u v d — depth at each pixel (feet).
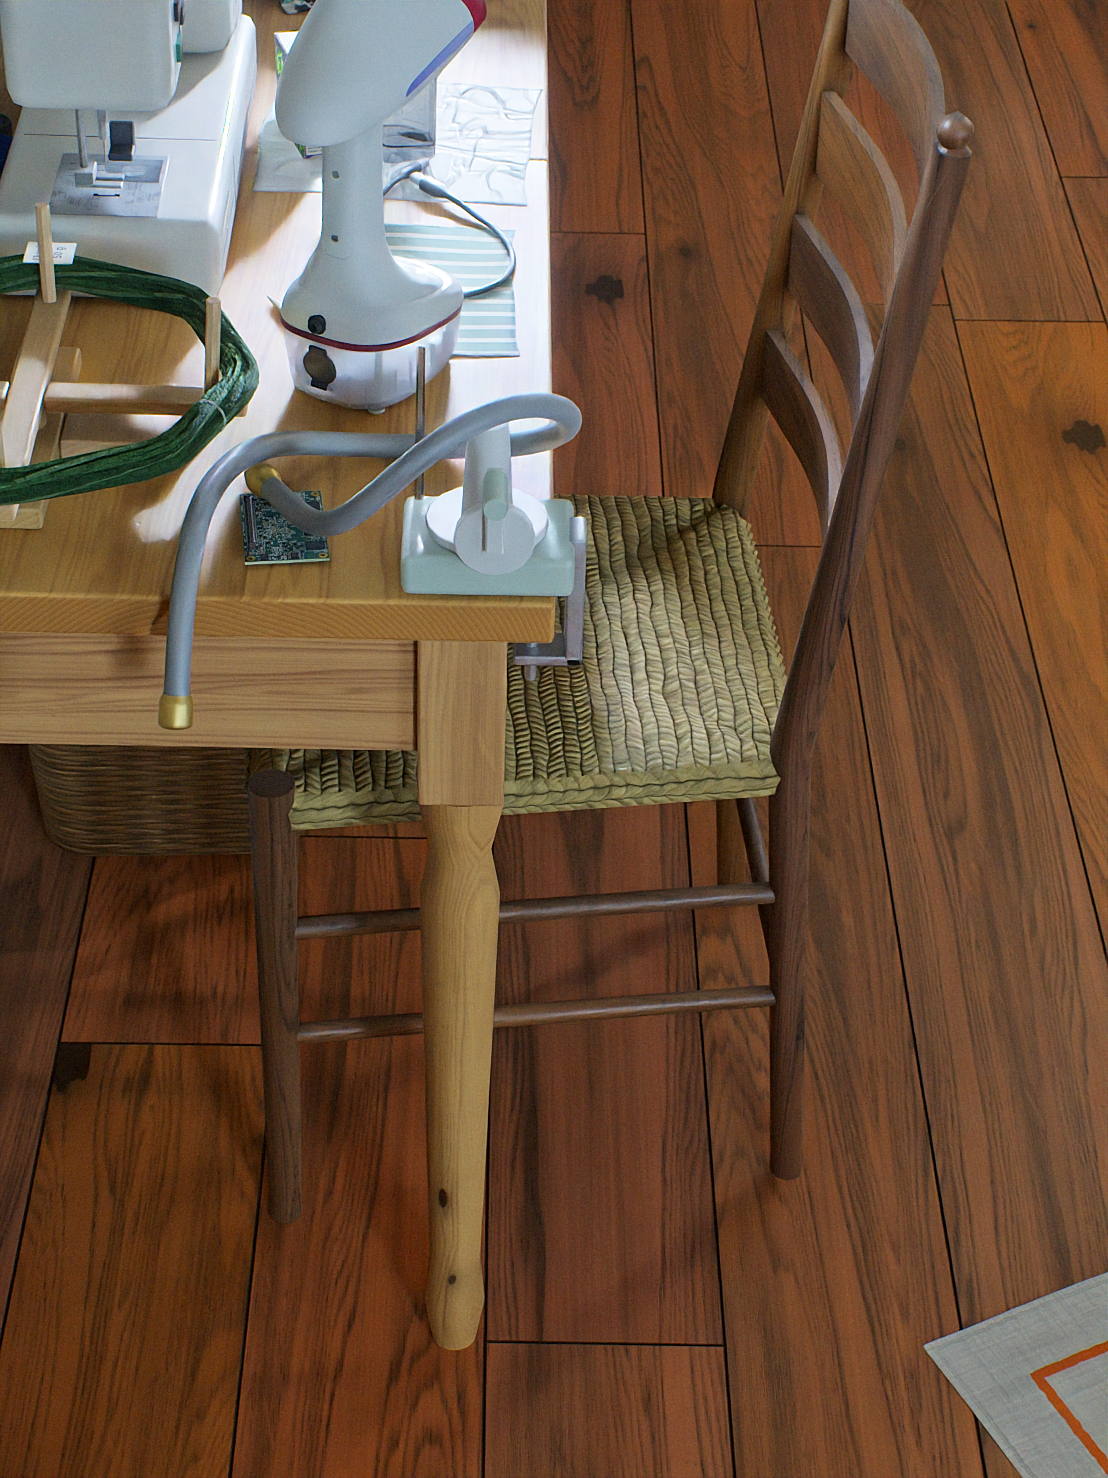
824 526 7.538
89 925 9.153
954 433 11.691
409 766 7.413
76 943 9.084
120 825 9.328
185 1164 8.333
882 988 9.011
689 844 9.552
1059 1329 7.924
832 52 7.650
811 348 12.217
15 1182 8.263
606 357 12.116
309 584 6.282
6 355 7.030
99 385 6.650
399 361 6.982
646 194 13.314
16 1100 8.525
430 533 6.250
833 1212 8.248
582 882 9.382
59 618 6.260
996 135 13.877
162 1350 7.787
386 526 6.474
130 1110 8.502
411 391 6.950
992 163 13.639
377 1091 8.588
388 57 6.402
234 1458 7.509
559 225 13.051
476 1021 7.108
